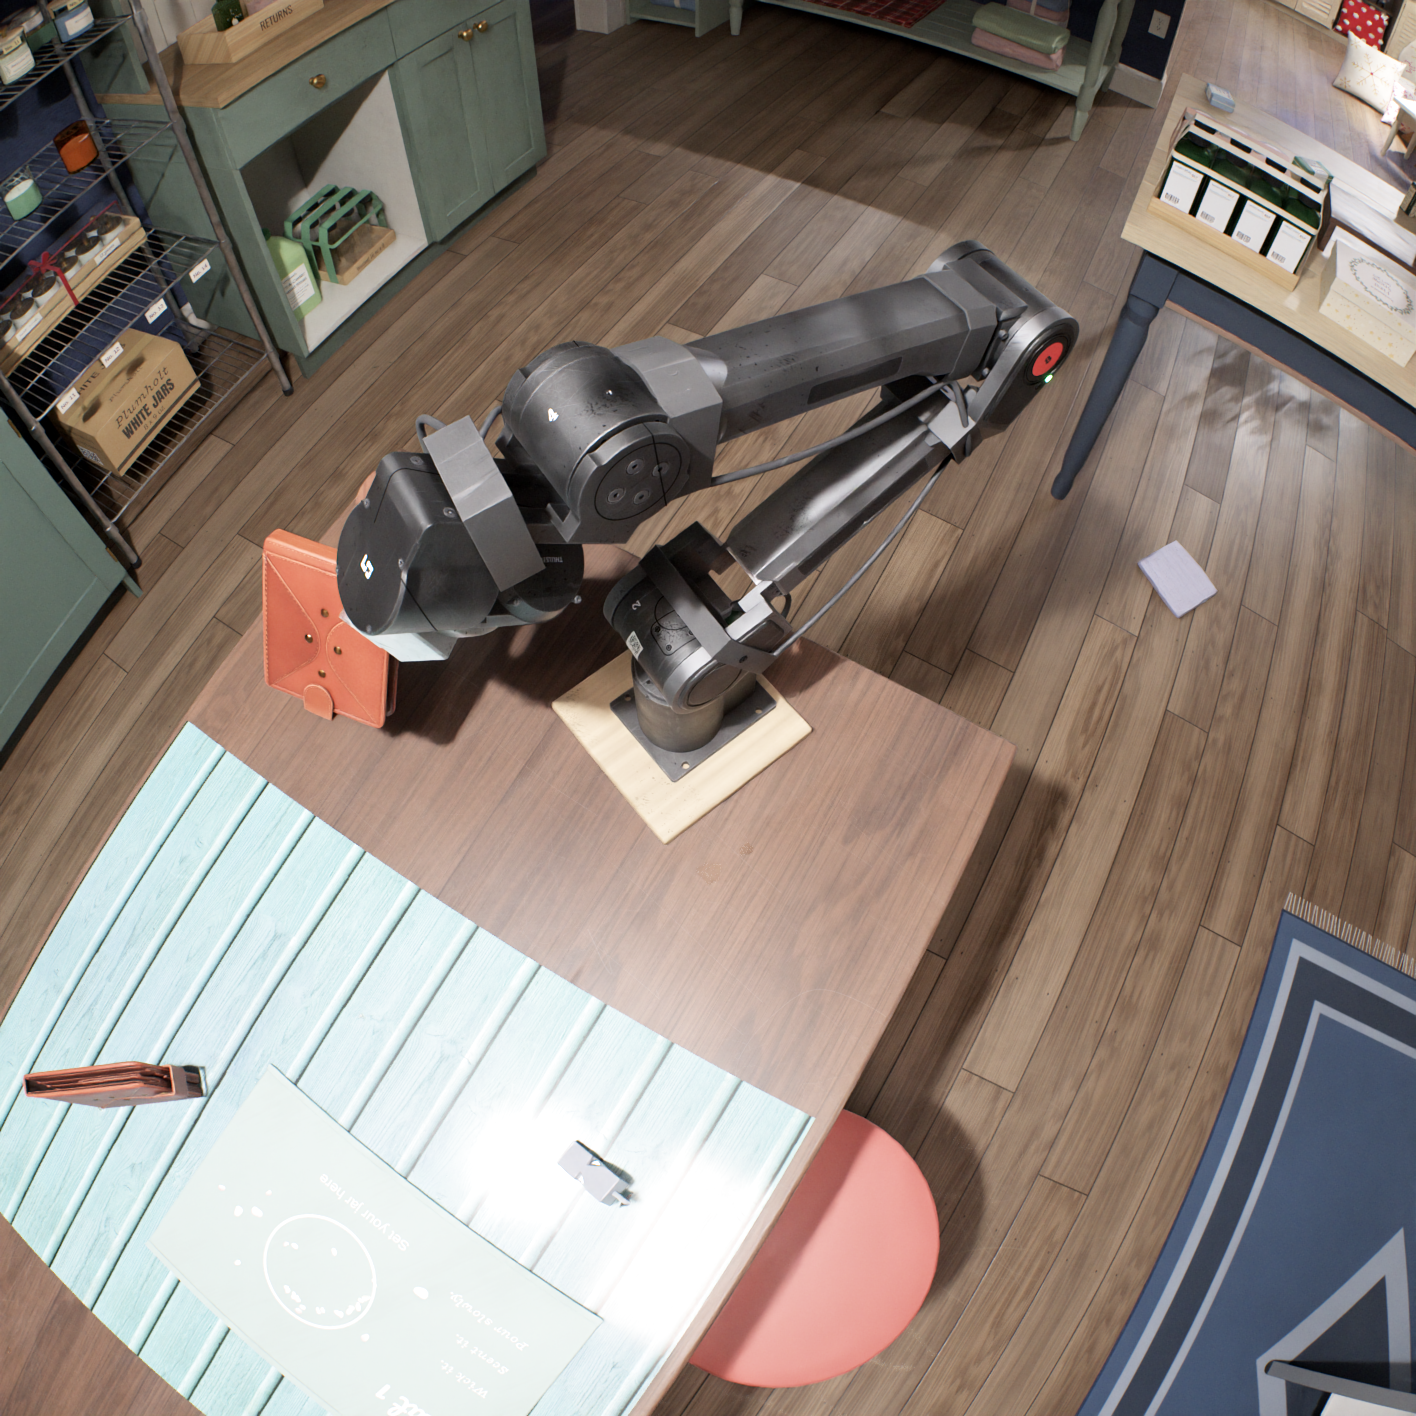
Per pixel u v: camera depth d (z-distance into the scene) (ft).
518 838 2.252
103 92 4.651
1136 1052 4.805
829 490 1.841
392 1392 1.640
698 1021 2.069
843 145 8.479
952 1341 4.126
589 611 2.519
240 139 4.794
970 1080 4.780
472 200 7.370
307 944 2.120
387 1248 1.802
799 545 1.856
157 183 5.442
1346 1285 3.998
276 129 5.012
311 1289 1.742
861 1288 2.557
